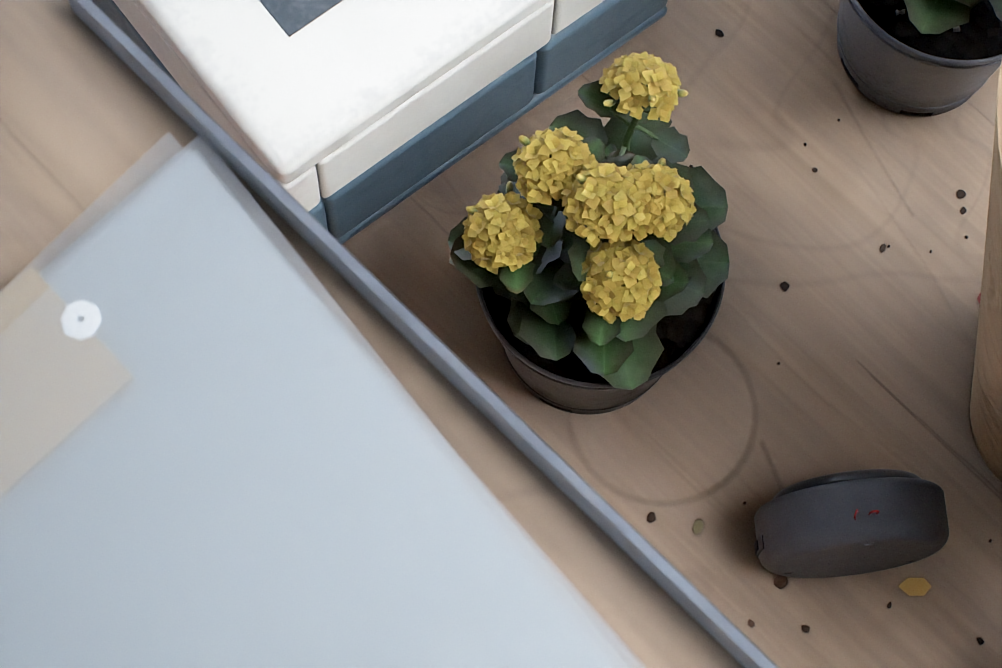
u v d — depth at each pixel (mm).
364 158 1079
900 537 1041
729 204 1182
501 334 1044
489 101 1131
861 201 1184
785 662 1108
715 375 1153
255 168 630
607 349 1016
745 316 1163
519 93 1152
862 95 1203
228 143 632
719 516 1130
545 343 1024
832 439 1143
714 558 1123
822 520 1041
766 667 589
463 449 622
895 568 1123
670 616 608
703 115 1197
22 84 653
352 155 1064
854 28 1142
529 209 984
